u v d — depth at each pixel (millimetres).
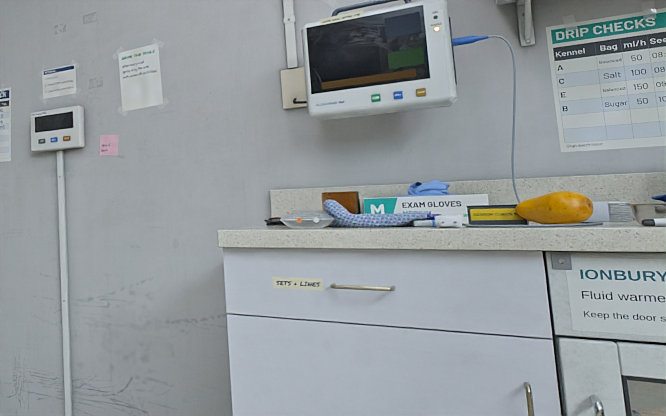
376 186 1529
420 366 1086
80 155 2110
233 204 1771
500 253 1028
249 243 1261
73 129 2080
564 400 972
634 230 913
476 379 1036
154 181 1931
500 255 1028
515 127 1386
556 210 1030
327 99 1461
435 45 1334
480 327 1038
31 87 2264
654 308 911
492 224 1152
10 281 2265
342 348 1165
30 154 2246
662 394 902
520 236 994
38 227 2201
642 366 909
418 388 1086
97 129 2074
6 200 2303
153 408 1882
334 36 1459
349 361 1156
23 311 2218
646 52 1262
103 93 2069
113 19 2064
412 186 1426
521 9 1383
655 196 1104
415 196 1394
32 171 2235
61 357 2103
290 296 1228
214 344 1778
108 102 2054
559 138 1334
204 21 1863
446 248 1054
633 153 1264
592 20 1316
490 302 1032
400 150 1522
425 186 1387
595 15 1315
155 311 1899
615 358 928
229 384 1744
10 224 2283
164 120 1923
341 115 1461
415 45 1355
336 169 1609
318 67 1477
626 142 1270
